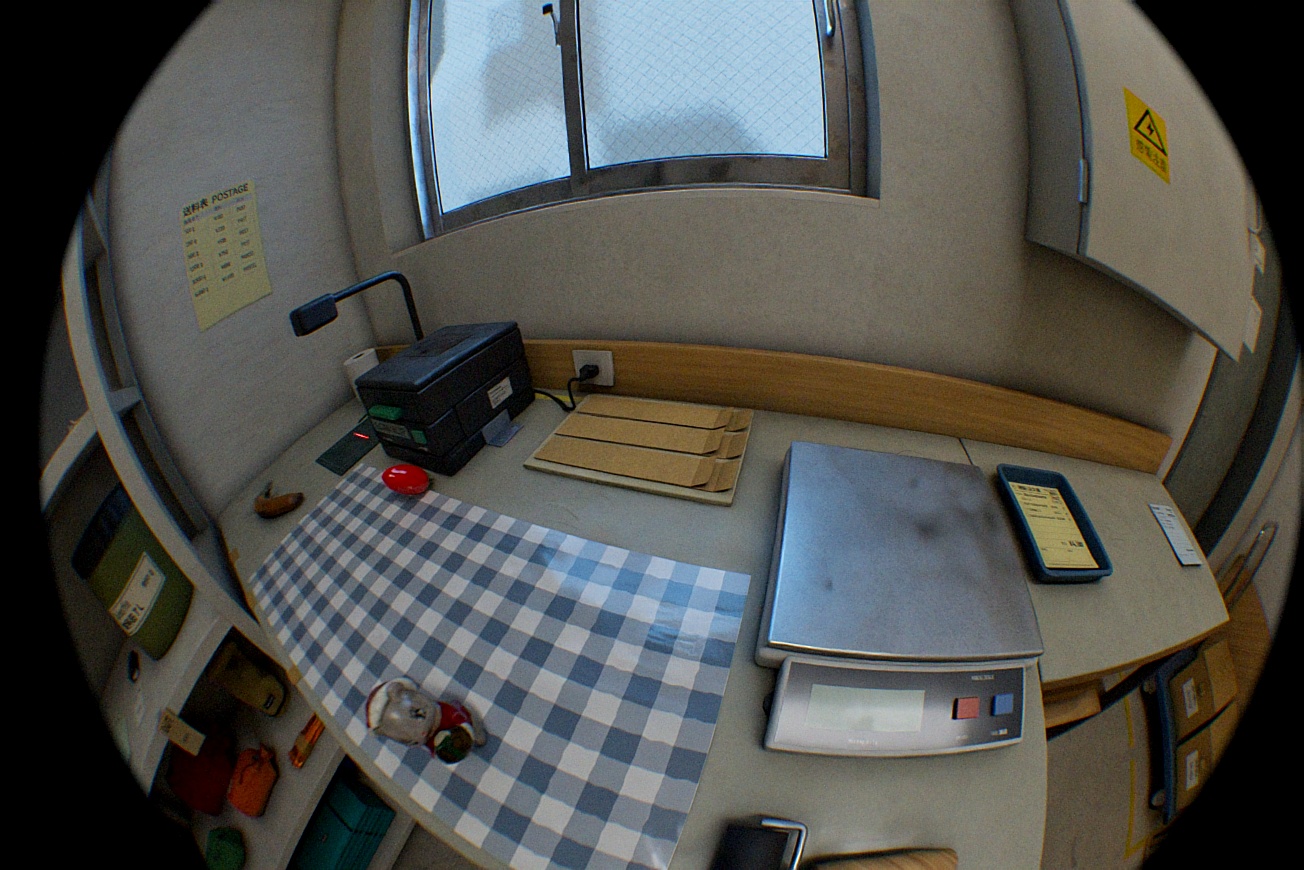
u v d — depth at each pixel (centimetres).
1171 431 25.0
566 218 48.4
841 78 32.5
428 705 15.1
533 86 45.7
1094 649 15.3
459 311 64.4
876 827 12.2
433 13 32.4
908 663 19.4
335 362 67.4
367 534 36.0
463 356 44.0
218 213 23.5
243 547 30.8
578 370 59.5
